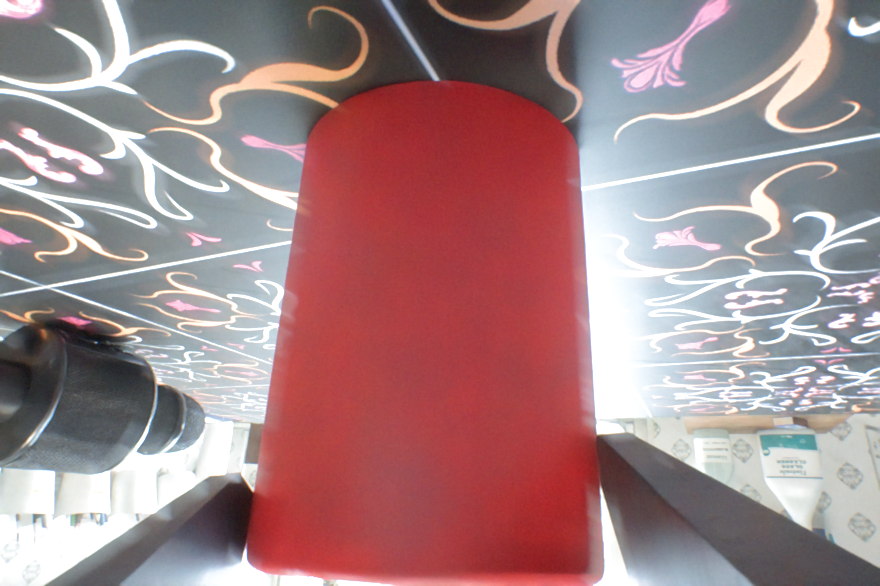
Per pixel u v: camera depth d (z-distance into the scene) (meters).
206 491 0.106
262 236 0.204
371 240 0.111
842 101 0.124
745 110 0.128
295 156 0.155
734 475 1.275
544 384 0.104
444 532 0.089
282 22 0.110
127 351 0.364
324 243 0.118
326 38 0.114
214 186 0.172
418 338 0.101
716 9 0.103
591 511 0.106
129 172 0.166
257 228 0.198
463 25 0.109
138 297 0.278
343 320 0.107
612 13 0.105
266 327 0.318
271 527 0.100
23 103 0.138
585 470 0.107
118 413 0.334
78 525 1.363
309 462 0.099
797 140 0.138
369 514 0.091
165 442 0.390
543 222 0.118
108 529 1.551
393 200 0.113
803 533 0.066
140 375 0.356
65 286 0.267
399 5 0.105
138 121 0.143
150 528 0.090
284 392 0.111
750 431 1.229
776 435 1.156
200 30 0.113
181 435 0.398
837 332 0.279
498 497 0.093
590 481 0.108
